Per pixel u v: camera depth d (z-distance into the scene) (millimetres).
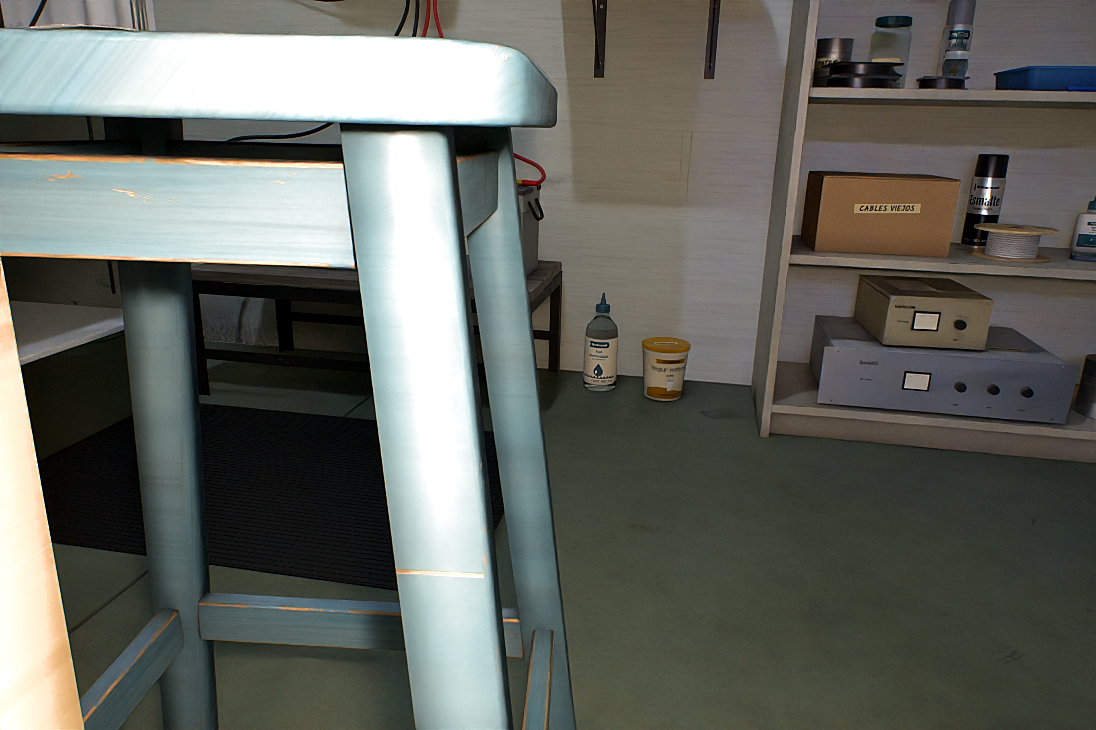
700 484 1432
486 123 234
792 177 1498
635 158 1891
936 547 1233
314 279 1688
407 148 252
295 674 913
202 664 652
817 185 1612
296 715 850
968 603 1087
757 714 869
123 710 543
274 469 1441
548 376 2030
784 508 1348
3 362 130
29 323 1532
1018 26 1659
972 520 1323
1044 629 1033
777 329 1588
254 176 263
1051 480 1487
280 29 1968
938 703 893
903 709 882
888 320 1582
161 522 580
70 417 1671
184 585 604
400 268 259
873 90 1435
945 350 1588
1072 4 1629
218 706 860
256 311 2215
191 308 540
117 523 1235
